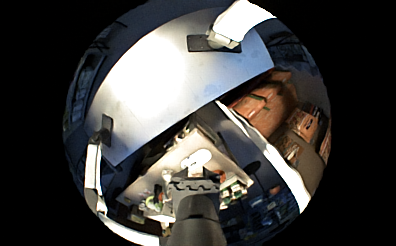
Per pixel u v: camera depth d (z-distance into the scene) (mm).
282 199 2841
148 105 333
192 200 106
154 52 251
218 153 364
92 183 123
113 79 265
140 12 364
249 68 298
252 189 2206
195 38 235
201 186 128
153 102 331
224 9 163
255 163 1566
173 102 338
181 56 270
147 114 348
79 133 983
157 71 284
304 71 218
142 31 583
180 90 322
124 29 479
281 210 564
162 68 282
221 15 94
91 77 565
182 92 326
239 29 97
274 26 481
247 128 454
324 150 95
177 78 303
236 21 78
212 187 126
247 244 1570
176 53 263
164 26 203
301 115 286
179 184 131
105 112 317
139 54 244
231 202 414
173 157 355
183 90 323
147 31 598
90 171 150
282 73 382
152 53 251
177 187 130
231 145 1323
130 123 356
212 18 197
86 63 408
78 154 1236
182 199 120
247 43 249
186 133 926
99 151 246
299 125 279
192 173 406
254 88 534
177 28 215
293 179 162
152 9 394
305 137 251
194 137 323
